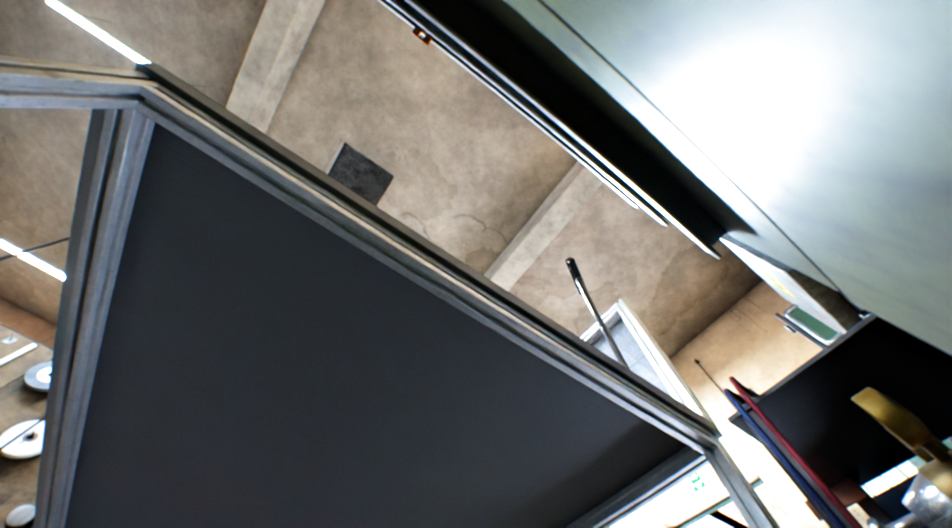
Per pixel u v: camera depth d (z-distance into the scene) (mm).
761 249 269
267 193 516
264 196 518
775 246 230
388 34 2622
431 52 2672
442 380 667
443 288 546
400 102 2830
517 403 689
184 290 592
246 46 2661
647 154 269
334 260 562
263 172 466
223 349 647
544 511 850
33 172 3109
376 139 2957
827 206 121
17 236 3400
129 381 691
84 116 2891
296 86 2784
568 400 684
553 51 203
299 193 477
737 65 89
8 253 3489
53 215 3294
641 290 3538
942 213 80
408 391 681
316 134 2945
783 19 66
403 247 522
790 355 2845
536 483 801
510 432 726
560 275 3480
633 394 625
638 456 755
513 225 3267
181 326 626
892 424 259
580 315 3678
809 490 402
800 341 2839
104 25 2596
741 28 77
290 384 681
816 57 68
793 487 2331
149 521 925
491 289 580
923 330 154
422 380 668
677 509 2896
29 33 2617
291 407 709
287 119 2894
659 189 292
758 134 113
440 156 3011
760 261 771
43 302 3752
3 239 3087
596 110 260
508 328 577
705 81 108
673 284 3503
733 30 79
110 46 2659
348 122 2901
